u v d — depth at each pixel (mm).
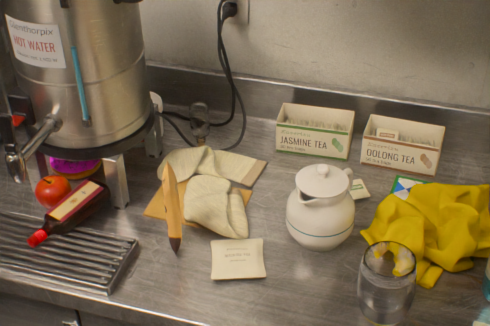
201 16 1575
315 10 1485
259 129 1616
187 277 1274
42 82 1258
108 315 1253
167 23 1612
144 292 1249
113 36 1235
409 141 1492
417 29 1443
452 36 1430
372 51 1501
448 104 1496
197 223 1376
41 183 1394
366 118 1561
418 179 1462
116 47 1250
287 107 1565
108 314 1252
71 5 1153
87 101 1277
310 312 1206
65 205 1337
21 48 1234
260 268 1268
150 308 1221
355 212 1396
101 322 1311
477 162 1507
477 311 1200
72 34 1196
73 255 1289
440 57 1463
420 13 1422
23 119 1308
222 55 1618
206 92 1649
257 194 1444
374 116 1519
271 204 1419
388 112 1535
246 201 1422
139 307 1223
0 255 1323
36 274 1268
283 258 1304
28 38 1210
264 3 1511
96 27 1205
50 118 1289
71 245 1306
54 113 1293
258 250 1298
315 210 1257
